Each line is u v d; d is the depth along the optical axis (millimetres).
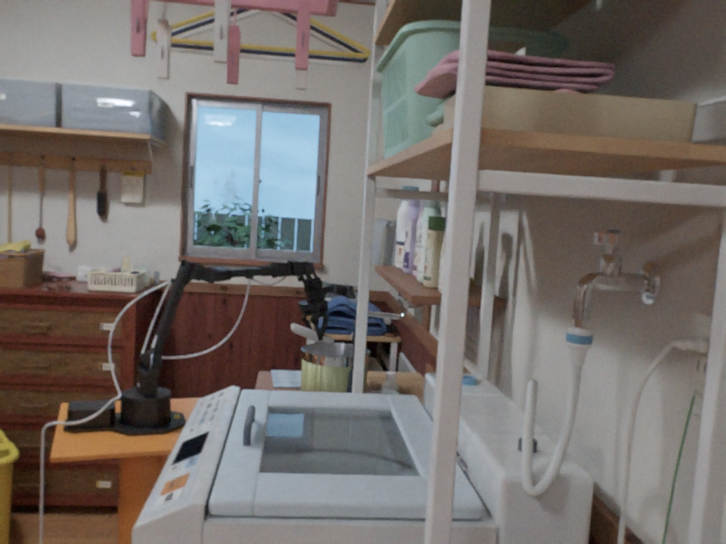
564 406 1214
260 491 936
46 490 3005
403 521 926
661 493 889
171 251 3398
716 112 813
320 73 3381
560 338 1248
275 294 3449
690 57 874
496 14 1174
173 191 3370
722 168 796
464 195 638
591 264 1134
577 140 666
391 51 1204
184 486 951
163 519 881
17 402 2954
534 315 1388
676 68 906
